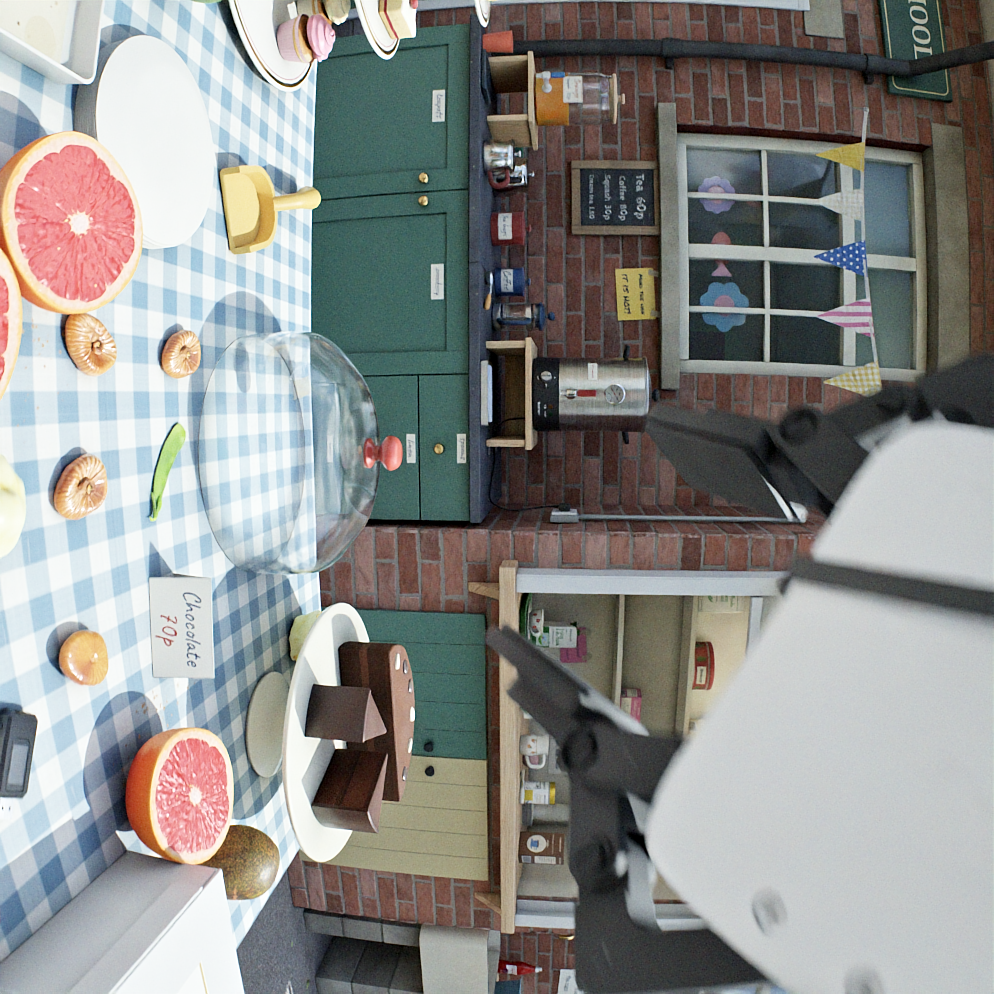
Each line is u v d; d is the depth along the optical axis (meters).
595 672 2.733
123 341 0.471
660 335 2.498
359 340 2.077
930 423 0.130
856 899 0.077
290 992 2.307
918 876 0.073
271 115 0.685
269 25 0.614
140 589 0.503
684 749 0.113
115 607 0.470
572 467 2.643
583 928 0.117
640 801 0.134
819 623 0.106
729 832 0.096
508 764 2.087
